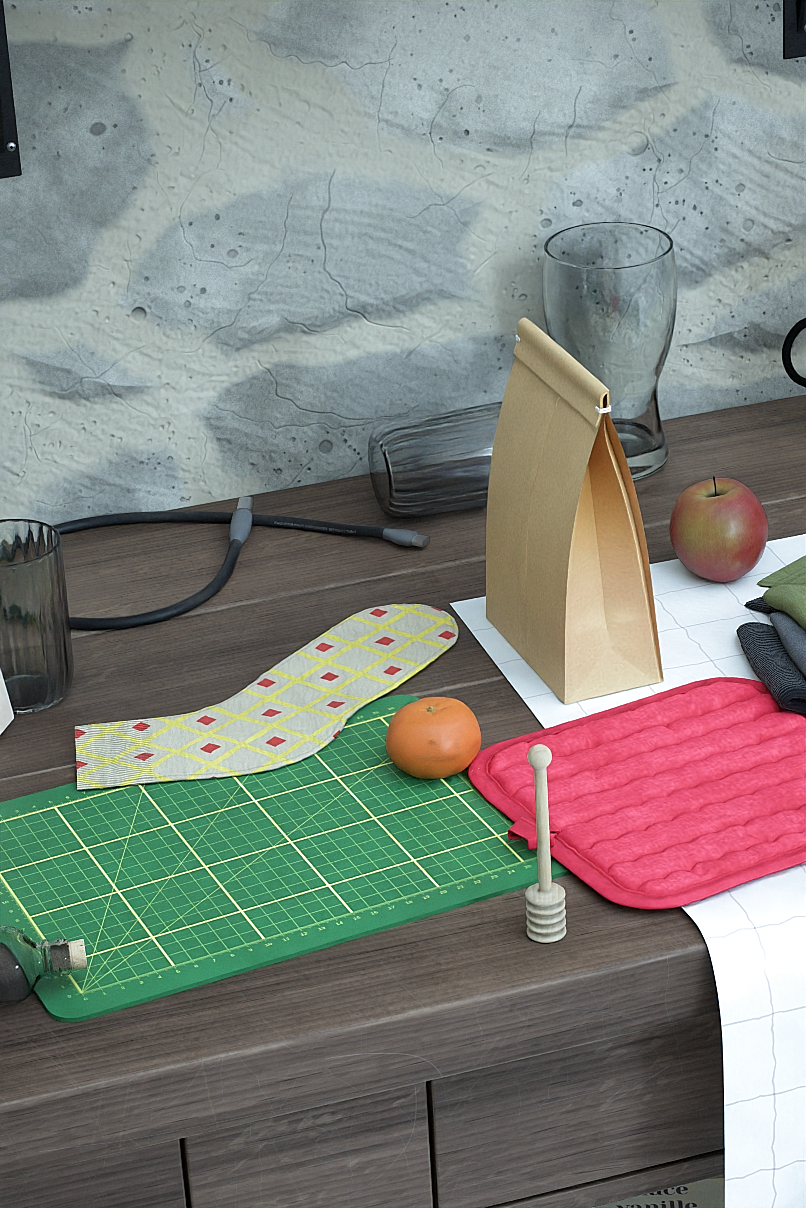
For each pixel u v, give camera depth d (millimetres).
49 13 1917
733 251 2137
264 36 1967
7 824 1728
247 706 1834
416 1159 1642
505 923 1620
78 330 2013
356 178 2028
